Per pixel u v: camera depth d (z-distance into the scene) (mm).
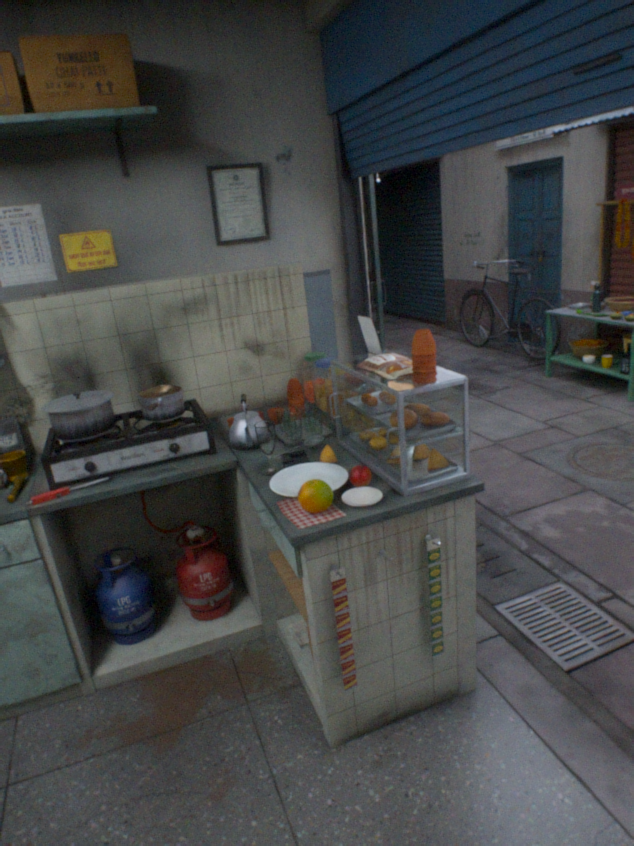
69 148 2165
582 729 1833
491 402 5082
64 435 2096
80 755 1938
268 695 2128
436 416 1734
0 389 2308
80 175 2205
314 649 1773
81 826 1685
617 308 4996
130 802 1751
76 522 2579
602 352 5393
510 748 1799
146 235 2354
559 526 3023
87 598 2578
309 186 2539
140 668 2270
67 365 2376
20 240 2191
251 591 2528
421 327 8768
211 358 2590
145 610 2347
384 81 1975
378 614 1774
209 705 2105
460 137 1784
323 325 2750
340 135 2506
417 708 1961
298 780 1773
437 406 5117
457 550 1818
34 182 2155
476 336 7742
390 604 1781
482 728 1884
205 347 2566
